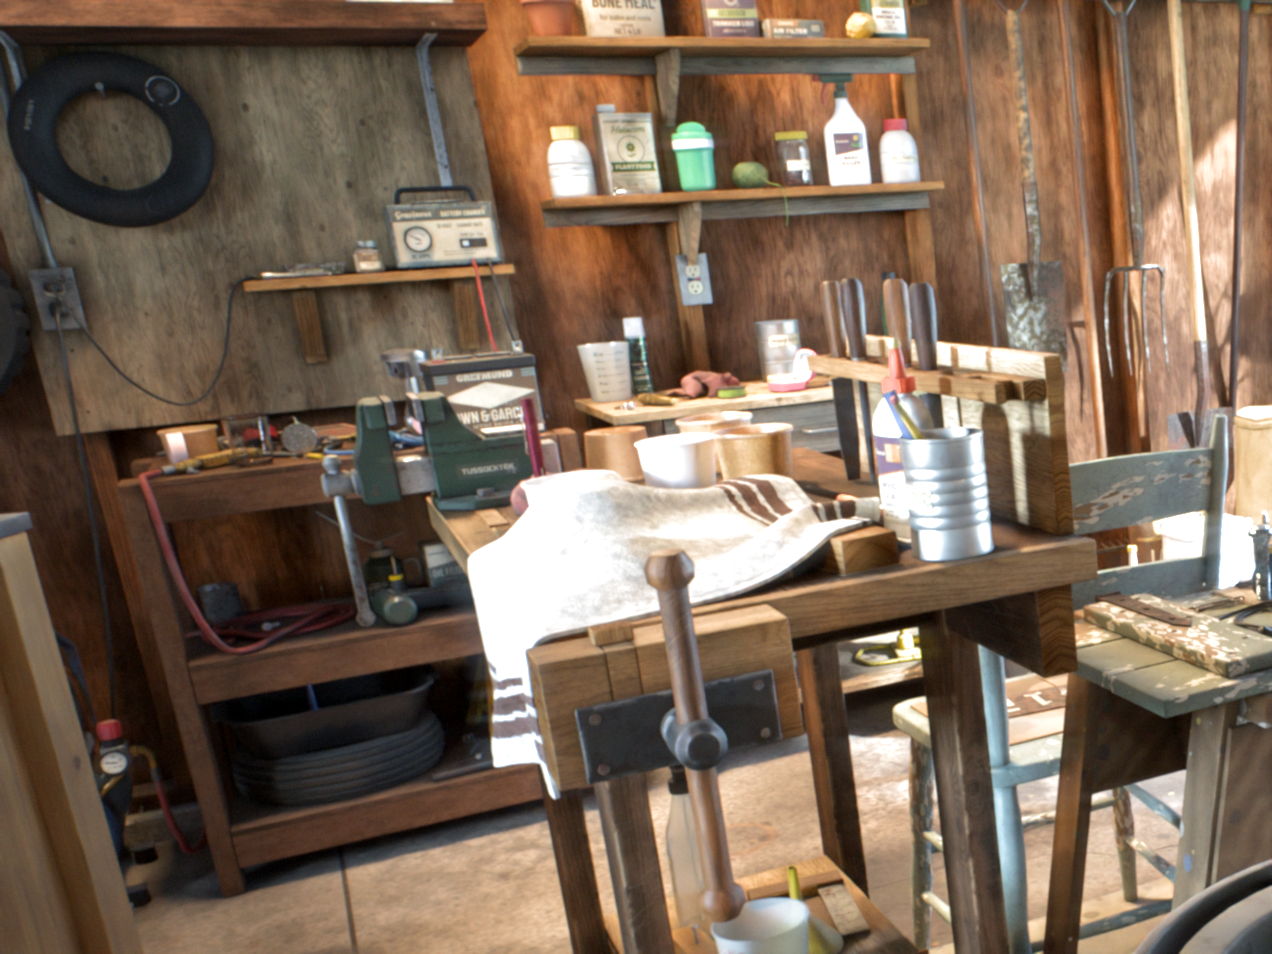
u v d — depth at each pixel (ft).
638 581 4.102
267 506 9.065
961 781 5.477
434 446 5.825
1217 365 14.633
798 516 4.491
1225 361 14.673
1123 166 13.345
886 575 4.291
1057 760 6.710
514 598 4.183
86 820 5.742
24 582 5.513
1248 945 0.746
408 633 9.619
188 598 8.840
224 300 10.013
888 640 12.631
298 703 10.381
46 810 5.641
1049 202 13.351
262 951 8.624
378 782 9.834
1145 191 13.832
